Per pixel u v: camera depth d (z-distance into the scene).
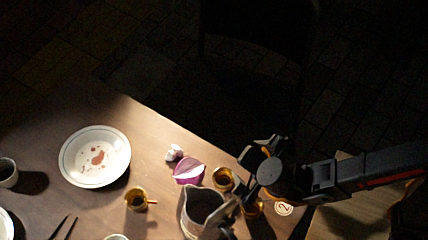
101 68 2.489
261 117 1.754
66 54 2.540
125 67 2.487
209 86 1.828
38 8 2.709
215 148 1.371
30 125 1.422
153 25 2.631
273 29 1.710
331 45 2.535
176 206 1.286
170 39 2.581
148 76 2.455
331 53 2.508
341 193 1.008
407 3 2.674
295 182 1.022
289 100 1.789
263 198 1.292
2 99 2.407
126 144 1.362
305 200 1.037
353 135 2.264
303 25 1.628
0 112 2.364
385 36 2.558
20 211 1.287
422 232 1.101
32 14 2.688
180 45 2.556
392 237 1.142
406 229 1.099
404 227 1.095
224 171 1.319
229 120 1.751
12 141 1.396
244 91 1.813
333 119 2.310
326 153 2.218
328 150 2.226
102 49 2.550
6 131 2.313
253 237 1.239
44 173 1.342
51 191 1.315
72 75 1.511
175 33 2.600
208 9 1.745
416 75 2.426
